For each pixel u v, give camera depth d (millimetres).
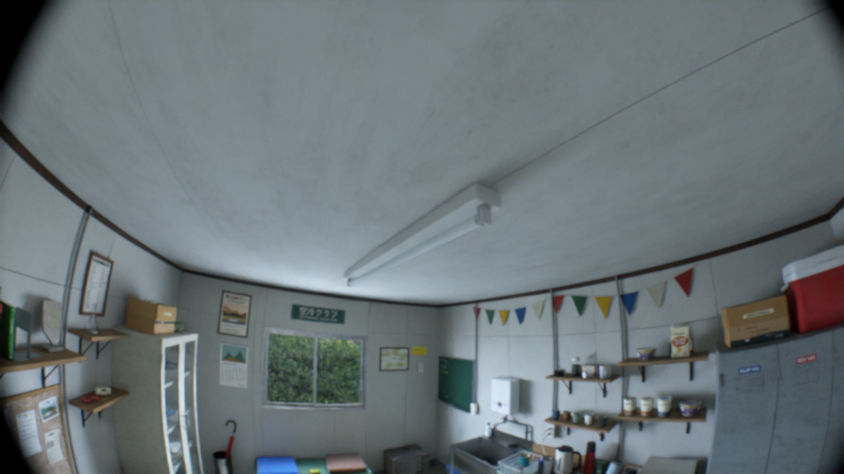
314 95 334
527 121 391
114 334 653
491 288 2078
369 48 267
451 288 2088
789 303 498
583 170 508
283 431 2022
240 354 2030
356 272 1361
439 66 299
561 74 290
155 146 354
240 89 292
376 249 1096
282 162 494
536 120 386
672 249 1024
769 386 403
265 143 427
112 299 753
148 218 718
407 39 258
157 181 482
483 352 2629
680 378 1049
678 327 1069
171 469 692
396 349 3018
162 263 1418
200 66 228
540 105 353
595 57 251
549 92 326
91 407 347
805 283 383
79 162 279
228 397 1821
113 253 759
